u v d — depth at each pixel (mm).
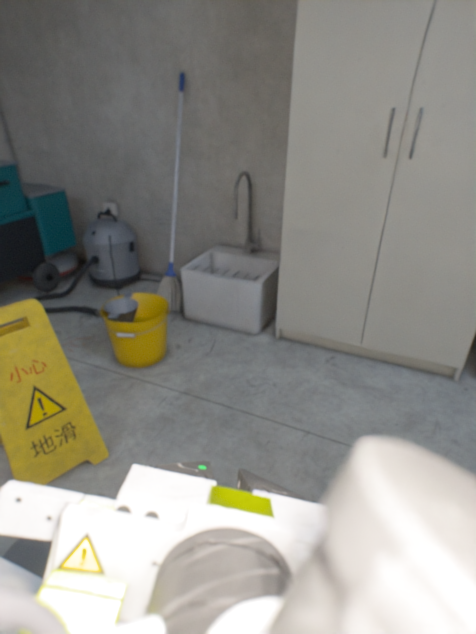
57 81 2608
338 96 1555
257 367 1972
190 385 1847
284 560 159
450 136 1469
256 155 2285
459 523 56
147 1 2176
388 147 1561
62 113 2699
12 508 178
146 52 2289
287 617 64
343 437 1573
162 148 2509
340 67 1512
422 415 1687
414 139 1478
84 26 2378
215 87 2215
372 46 1449
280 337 2222
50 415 1320
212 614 120
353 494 57
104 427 1616
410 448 82
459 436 1586
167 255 2868
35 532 180
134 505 169
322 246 1844
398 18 1395
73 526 158
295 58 1559
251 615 88
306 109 1620
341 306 1939
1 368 1208
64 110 2682
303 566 69
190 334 2246
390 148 1560
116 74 2420
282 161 2240
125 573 162
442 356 1846
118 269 2666
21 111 2831
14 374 1234
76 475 1415
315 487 1373
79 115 2652
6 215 2402
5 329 1254
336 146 1634
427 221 1620
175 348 2120
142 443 1541
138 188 2715
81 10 2347
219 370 1949
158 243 2853
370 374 1931
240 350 2105
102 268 2650
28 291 2729
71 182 2931
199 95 2270
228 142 2319
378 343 1947
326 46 1503
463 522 57
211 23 2088
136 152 2598
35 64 2621
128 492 176
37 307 1259
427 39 1388
